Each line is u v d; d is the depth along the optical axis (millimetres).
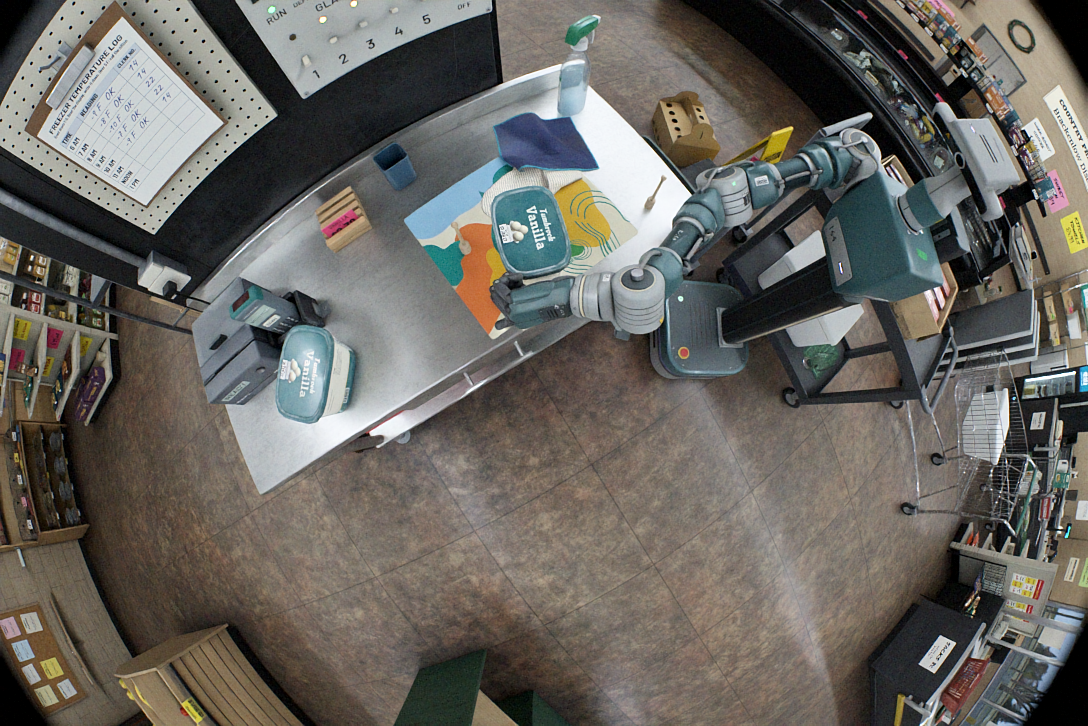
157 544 1331
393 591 1374
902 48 903
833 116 1643
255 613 1308
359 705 1229
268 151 474
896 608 1237
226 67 260
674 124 1514
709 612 1346
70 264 233
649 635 1335
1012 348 644
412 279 652
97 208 235
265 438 605
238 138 387
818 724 1077
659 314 429
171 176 317
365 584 1375
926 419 1464
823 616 1294
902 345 691
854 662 1185
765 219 1648
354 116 539
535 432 1491
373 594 1368
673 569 1391
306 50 308
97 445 1418
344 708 1216
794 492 1432
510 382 1522
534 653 1326
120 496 1365
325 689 1237
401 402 618
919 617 1037
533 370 1529
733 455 1468
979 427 757
